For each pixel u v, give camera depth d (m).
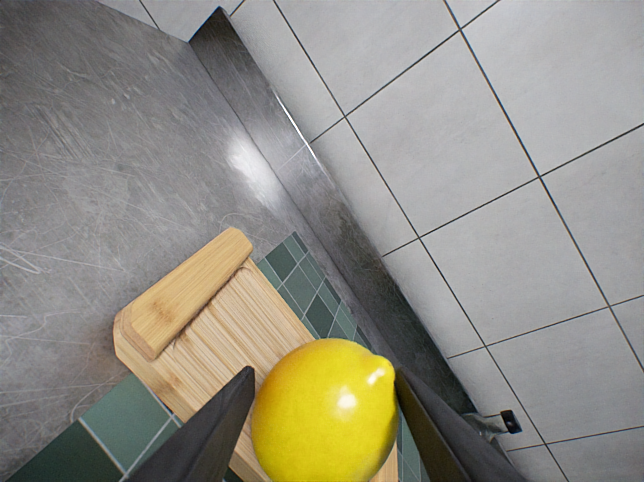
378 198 0.531
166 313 0.193
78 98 0.258
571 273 0.485
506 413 0.445
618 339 0.496
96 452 0.156
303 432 0.107
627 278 0.466
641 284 0.463
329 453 0.105
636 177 0.424
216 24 0.476
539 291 0.507
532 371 0.553
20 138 0.203
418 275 0.555
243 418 0.116
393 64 0.462
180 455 0.075
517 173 0.462
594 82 0.405
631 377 0.509
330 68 0.487
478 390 0.595
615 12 0.379
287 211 0.494
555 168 0.447
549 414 0.570
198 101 0.429
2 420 0.136
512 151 0.455
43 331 0.163
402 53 0.454
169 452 0.076
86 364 0.172
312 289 0.433
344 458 0.105
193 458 0.076
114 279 0.208
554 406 0.562
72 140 0.234
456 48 0.434
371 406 0.110
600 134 0.420
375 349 0.515
